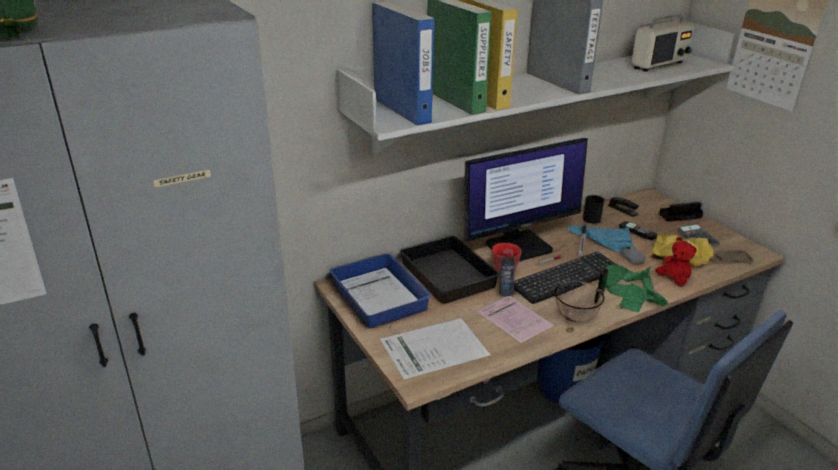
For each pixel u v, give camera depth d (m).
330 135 2.275
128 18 1.530
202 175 1.640
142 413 1.861
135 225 1.614
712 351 2.799
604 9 2.611
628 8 2.668
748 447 2.793
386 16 2.068
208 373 1.909
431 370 2.088
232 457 2.093
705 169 2.949
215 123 1.599
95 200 1.543
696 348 2.722
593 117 2.842
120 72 1.448
